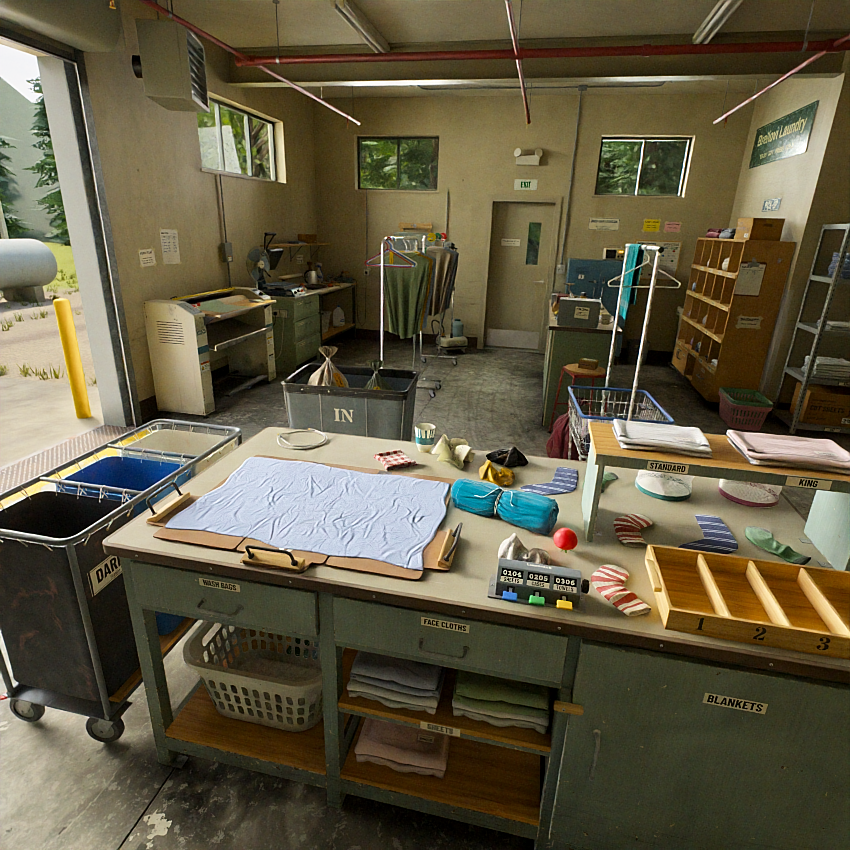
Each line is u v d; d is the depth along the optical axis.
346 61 4.171
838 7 3.907
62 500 1.825
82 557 1.562
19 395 5.240
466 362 7.130
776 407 5.302
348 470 1.891
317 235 7.941
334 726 1.525
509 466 1.983
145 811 1.618
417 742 1.624
